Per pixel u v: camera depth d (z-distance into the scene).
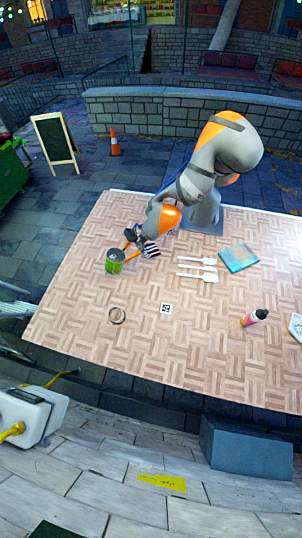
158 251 1.119
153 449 0.817
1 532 0.246
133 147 3.379
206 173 0.595
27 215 2.532
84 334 0.902
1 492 0.355
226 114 0.494
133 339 0.882
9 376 1.331
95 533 0.324
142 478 0.577
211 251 1.125
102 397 1.253
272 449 0.741
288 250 1.109
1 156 2.304
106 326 0.919
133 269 1.081
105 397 1.253
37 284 1.958
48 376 1.328
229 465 0.725
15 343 1.644
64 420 0.891
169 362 0.825
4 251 2.214
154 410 1.202
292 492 0.587
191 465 0.735
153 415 1.187
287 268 1.045
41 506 0.359
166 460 0.740
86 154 3.333
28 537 0.253
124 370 0.815
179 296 0.985
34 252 2.181
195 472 0.683
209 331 0.887
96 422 0.979
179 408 1.273
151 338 0.882
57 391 1.275
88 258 1.134
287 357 0.808
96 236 1.222
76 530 0.319
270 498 0.545
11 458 0.495
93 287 1.032
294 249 1.112
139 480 0.564
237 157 0.531
